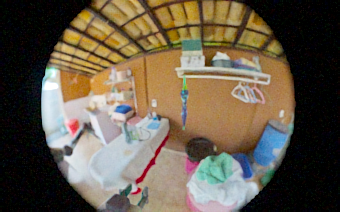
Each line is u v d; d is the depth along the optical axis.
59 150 0.192
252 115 0.860
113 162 0.506
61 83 1.249
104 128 1.605
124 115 1.406
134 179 0.565
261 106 0.764
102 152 0.583
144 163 0.719
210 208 0.228
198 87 1.104
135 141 0.781
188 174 1.077
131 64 1.406
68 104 1.595
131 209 0.055
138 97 1.549
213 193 0.287
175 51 1.067
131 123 1.392
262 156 0.575
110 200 0.050
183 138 1.432
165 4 0.437
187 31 0.855
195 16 0.570
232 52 0.773
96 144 1.623
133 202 0.561
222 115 1.070
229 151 1.150
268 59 0.525
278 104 0.585
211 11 0.447
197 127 1.273
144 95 1.444
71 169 0.612
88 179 0.647
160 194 0.744
